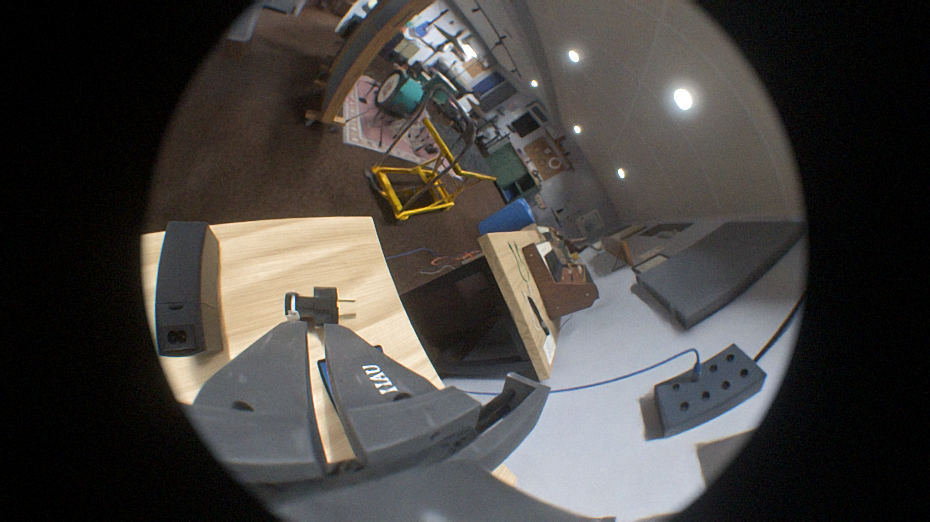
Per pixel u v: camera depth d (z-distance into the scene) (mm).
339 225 175
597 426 220
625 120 1168
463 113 622
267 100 413
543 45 1301
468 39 2572
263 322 74
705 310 223
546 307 695
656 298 495
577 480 112
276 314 87
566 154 3397
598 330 607
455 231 1822
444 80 1158
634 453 100
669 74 308
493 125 4069
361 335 149
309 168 742
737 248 201
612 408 242
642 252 1074
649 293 573
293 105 625
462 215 2089
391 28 400
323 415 76
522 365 531
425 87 1226
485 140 4454
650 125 849
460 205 2156
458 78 3616
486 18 1528
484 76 4078
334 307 112
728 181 305
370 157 1221
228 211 290
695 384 106
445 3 1429
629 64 545
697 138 423
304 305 98
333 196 858
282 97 524
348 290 159
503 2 696
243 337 52
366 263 189
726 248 264
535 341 475
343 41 1174
